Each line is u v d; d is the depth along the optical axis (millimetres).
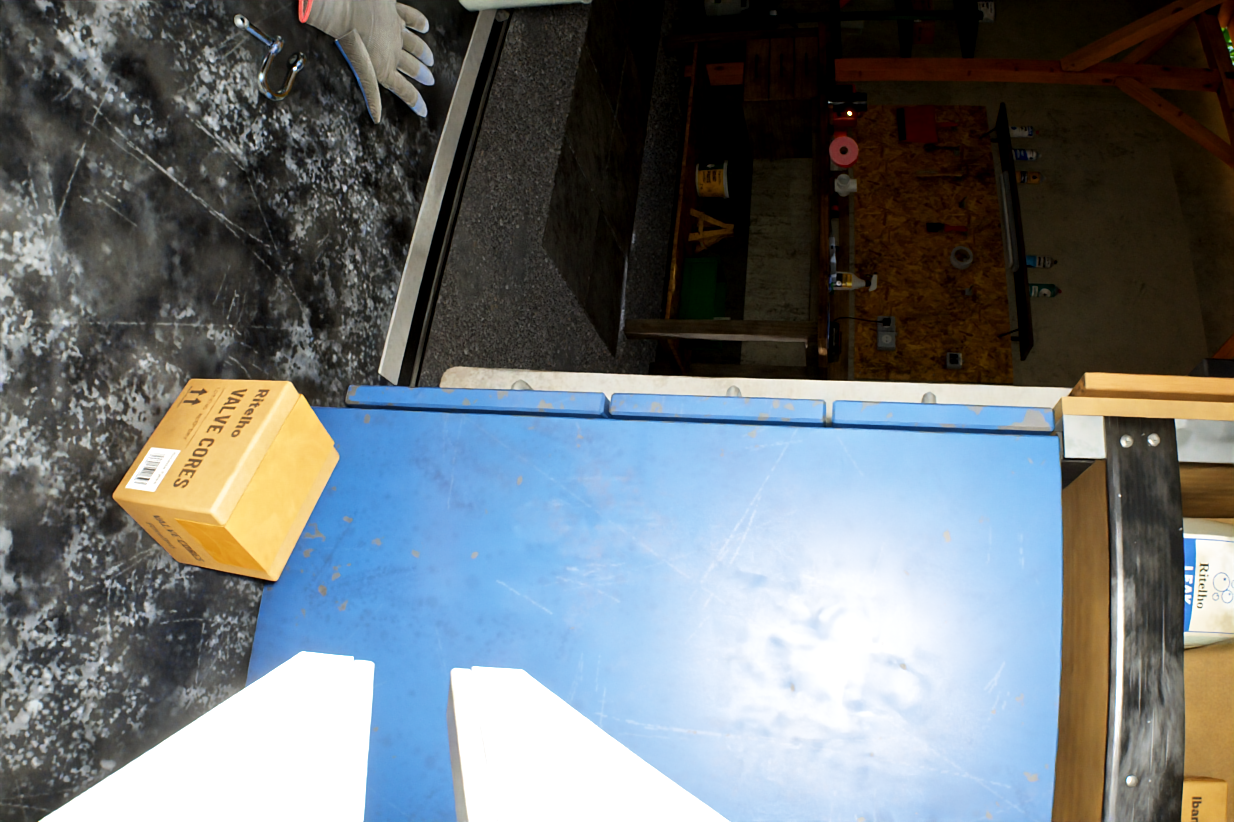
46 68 350
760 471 485
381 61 644
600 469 514
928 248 3893
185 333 474
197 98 463
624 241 3460
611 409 529
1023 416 453
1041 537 424
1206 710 574
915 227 3953
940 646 420
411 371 1040
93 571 403
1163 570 392
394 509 544
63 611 381
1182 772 352
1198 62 3842
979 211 3885
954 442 458
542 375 1088
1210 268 3449
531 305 2483
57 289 375
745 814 416
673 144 4414
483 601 503
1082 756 417
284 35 539
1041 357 3563
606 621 478
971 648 415
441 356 1930
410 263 743
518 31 2264
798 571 458
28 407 361
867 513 458
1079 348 3523
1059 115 3973
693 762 434
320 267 611
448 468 543
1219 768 552
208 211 485
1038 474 437
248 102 511
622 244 3430
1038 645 404
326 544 549
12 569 350
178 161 454
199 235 479
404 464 554
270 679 59
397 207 718
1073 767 430
